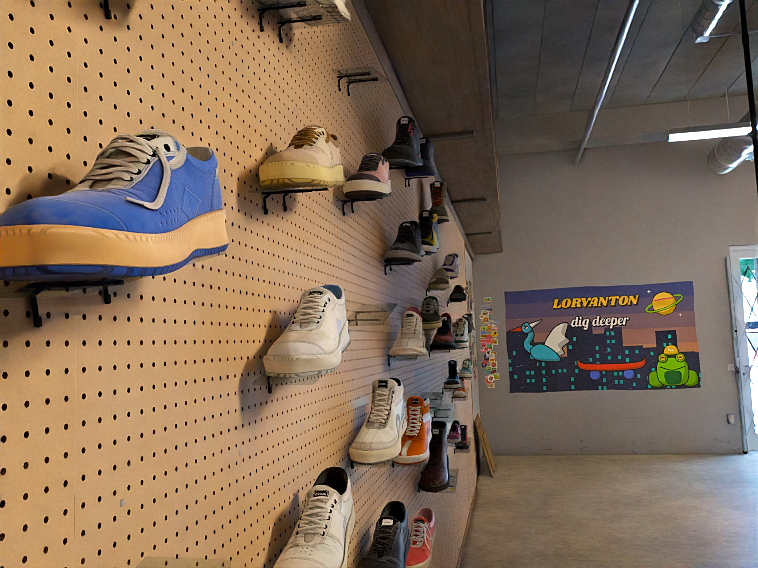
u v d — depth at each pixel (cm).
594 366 808.0
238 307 100.8
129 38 75.0
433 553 304.4
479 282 843.5
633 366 799.5
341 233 167.3
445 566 348.1
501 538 478.1
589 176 829.7
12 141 56.0
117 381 68.9
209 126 94.5
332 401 150.0
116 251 48.1
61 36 63.2
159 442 76.3
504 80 659.7
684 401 785.5
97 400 65.4
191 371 84.9
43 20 60.8
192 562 82.3
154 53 80.3
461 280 596.8
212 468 89.2
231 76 103.3
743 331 774.4
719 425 776.0
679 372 789.2
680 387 787.5
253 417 104.2
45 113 60.3
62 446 60.0
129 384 71.0
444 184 341.2
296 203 132.2
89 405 64.1
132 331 72.2
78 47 65.6
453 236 533.4
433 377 343.6
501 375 828.0
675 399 787.5
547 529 496.0
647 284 805.0
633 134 744.6
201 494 85.7
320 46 157.5
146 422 73.9
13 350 54.8
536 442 812.8
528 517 531.2
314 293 114.8
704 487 609.4
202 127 92.1
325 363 102.5
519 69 634.1
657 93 712.2
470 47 248.6
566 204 831.9
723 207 796.8
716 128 459.5
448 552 365.9
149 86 78.7
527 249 836.0
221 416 92.8
